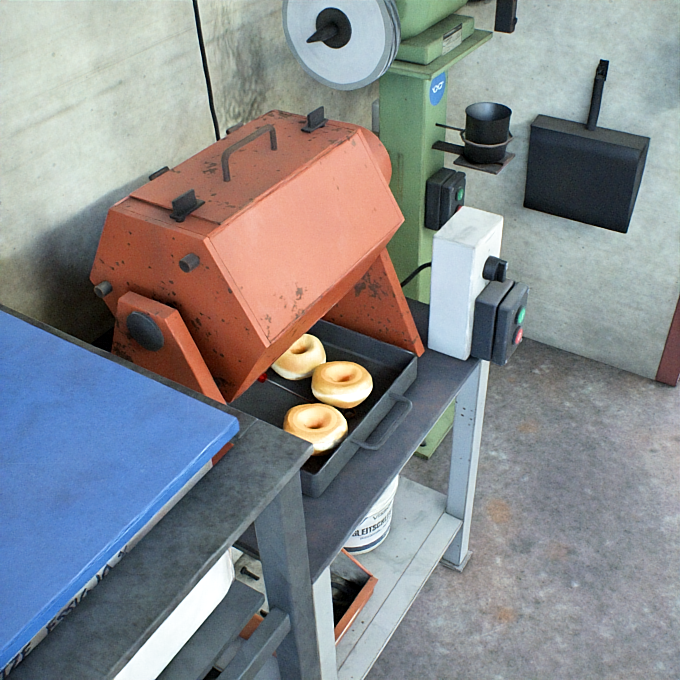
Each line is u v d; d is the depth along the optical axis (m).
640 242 1.841
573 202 1.820
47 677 0.527
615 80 1.662
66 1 1.044
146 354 0.902
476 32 1.493
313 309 0.941
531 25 1.692
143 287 0.905
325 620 1.017
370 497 0.999
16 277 1.122
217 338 0.883
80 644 0.547
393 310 1.182
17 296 1.135
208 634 0.782
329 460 0.991
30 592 0.551
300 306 0.889
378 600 1.375
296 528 0.745
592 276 1.962
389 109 1.504
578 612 1.519
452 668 1.437
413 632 1.497
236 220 0.836
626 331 1.997
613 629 1.487
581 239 1.921
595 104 1.689
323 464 1.041
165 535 0.620
